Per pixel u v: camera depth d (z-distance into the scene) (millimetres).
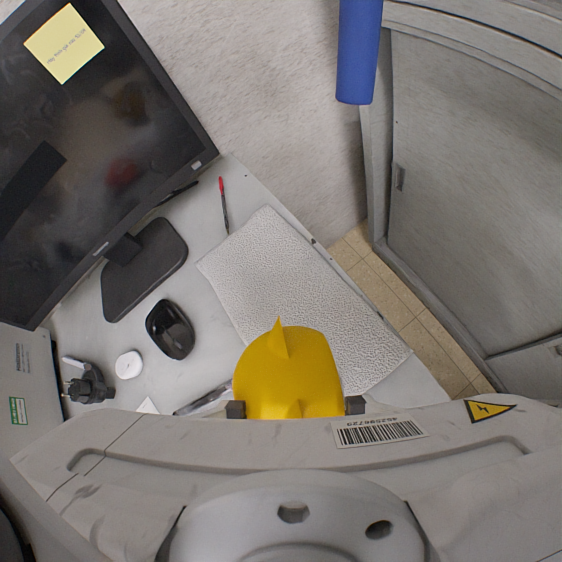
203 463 71
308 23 393
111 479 60
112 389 383
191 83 391
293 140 607
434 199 515
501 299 490
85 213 323
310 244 372
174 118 304
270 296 359
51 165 250
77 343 459
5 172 217
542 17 115
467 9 167
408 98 381
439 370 794
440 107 337
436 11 199
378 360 286
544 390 440
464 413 85
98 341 440
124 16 182
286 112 537
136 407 366
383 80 411
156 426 94
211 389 341
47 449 64
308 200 806
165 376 370
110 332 437
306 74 484
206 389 343
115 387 391
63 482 50
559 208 250
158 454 74
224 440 86
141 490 57
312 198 809
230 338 361
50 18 143
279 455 76
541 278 347
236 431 93
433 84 315
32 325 385
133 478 62
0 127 182
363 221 1086
